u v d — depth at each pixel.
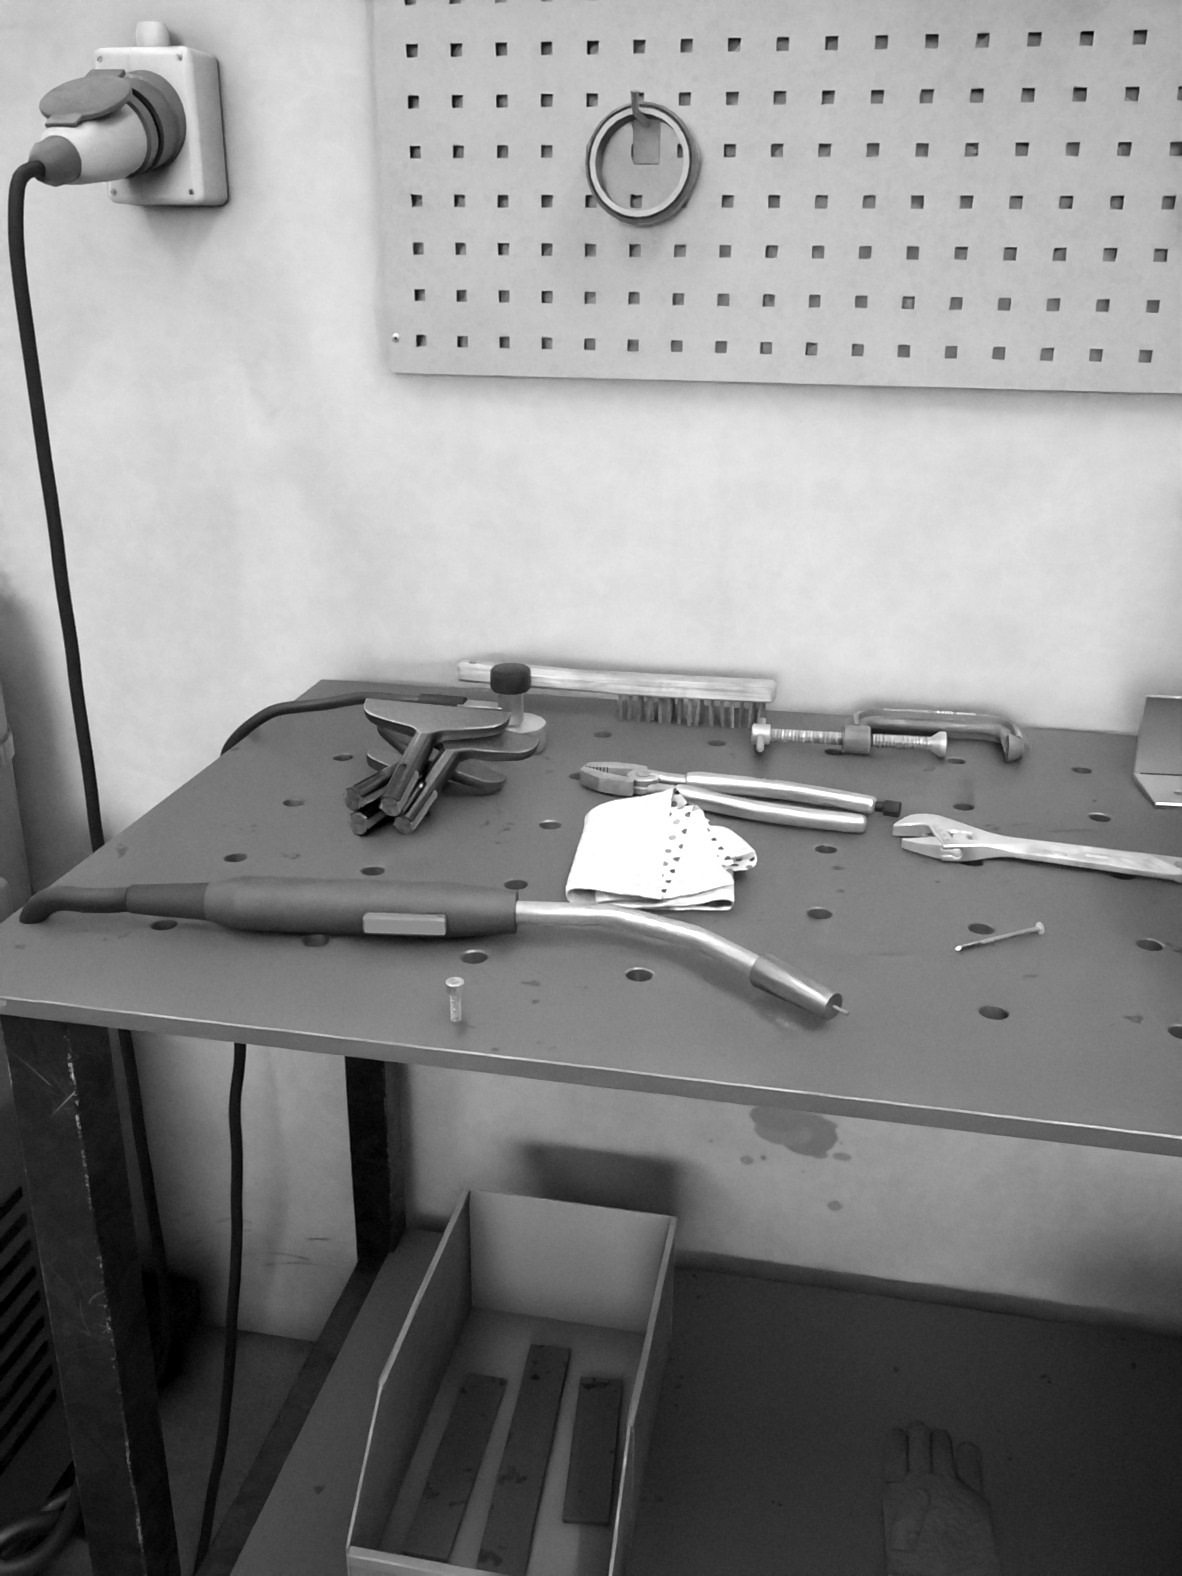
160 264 1.255
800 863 0.951
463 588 1.308
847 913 0.880
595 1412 1.281
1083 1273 1.441
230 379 1.281
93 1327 0.892
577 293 1.177
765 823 1.017
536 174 1.150
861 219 1.113
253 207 1.221
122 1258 0.898
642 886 0.881
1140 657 1.207
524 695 1.305
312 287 1.235
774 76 1.089
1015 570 1.201
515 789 1.077
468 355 1.214
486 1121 1.524
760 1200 1.489
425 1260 1.486
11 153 1.246
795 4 1.069
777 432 1.200
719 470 1.221
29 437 1.341
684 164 1.091
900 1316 1.414
